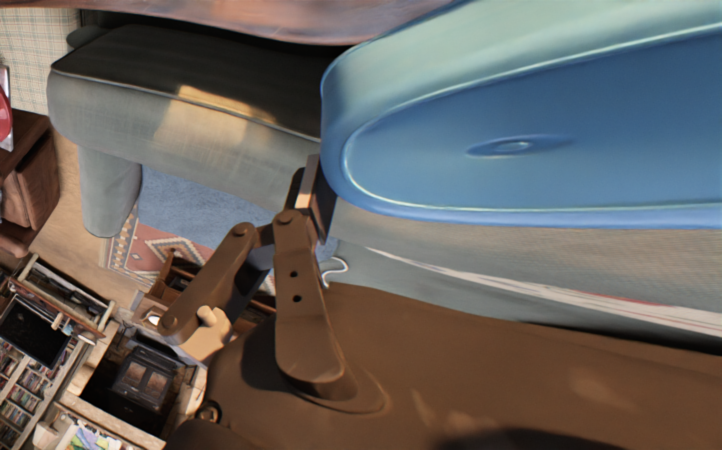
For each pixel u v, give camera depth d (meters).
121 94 0.348
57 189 1.936
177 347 0.095
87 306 3.441
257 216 0.778
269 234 0.094
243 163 0.298
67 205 2.278
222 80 0.306
